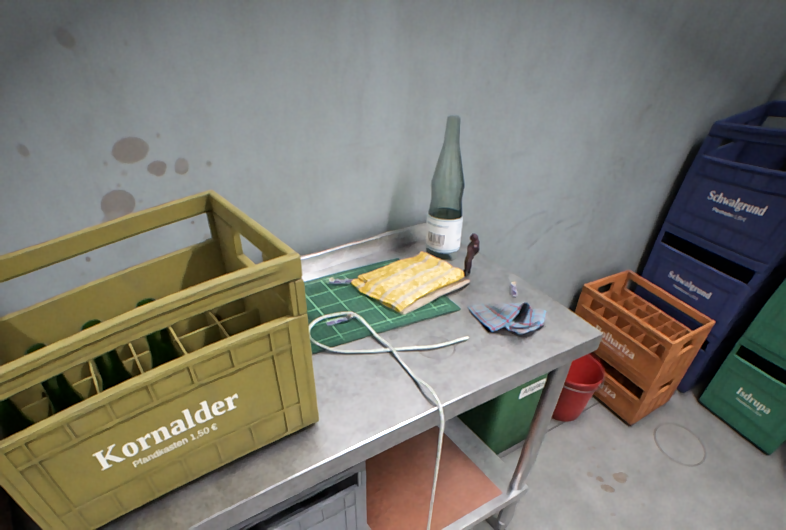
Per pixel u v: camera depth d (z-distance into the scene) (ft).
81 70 1.827
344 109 2.494
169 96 2.030
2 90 1.761
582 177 3.900
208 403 1.802
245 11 1.966
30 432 1.437
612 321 5.073
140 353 2.195
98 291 2.054
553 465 5.074
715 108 4.207
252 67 2.118
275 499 2.133
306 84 2.295
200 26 1.922
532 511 4.730
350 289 2.971
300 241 3.031
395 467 4.230
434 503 4.001
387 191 3.070
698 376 5.636
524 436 5.214
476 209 3.586
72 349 1.327
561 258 4.620
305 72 2.251
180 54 1.948
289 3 2.027
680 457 5.136
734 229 4.352
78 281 2.414
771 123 4.625
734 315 4.776
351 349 2.607
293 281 1.629
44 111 1.849
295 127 2.436
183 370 1.631
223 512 1.997
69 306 2.021
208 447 1.963
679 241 5.346
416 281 2.901
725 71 3.942
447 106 2.791
